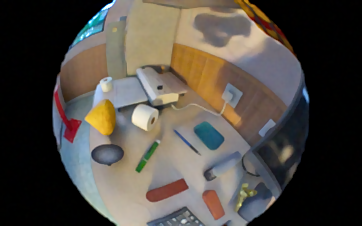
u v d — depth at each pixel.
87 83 1.222
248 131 0.361
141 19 0.377
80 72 0.970
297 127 0.076
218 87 0.450
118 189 0.165
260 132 0.299
